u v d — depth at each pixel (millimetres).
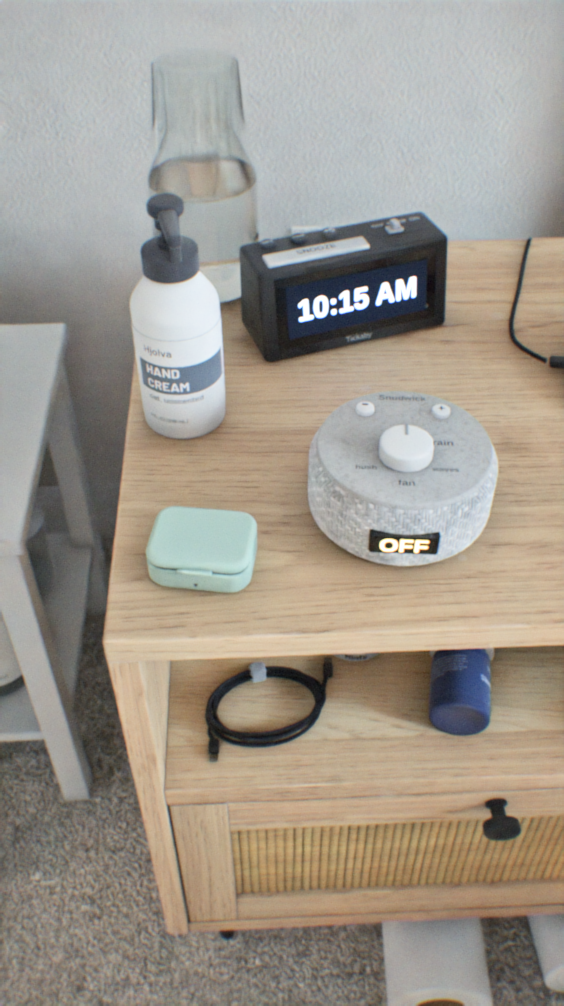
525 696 685
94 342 1086
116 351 1096
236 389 672
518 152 950
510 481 602
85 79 880
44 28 847
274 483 601
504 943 906
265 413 652
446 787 645
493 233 1012
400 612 525
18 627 802
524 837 716
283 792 639
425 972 804
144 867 961
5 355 891
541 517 578
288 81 890
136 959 897
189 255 554
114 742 1066
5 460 783
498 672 700
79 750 963
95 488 1241
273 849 708
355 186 967
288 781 637
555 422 645
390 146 939
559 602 530
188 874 721
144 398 622
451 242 823
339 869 738
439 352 704
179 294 563
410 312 708
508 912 802
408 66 886
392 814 669
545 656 711
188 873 719
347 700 683
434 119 922
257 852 713
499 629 519
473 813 673
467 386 674
